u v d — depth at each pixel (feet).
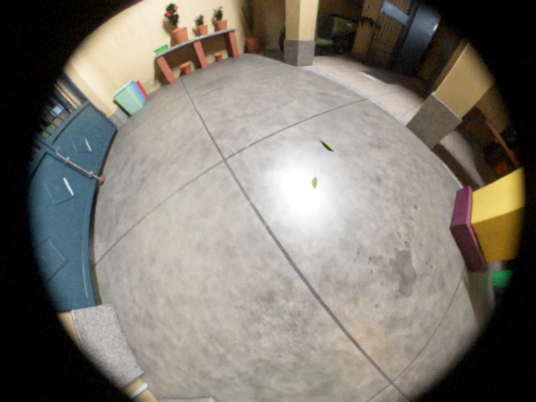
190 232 1.300
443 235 1.051
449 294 0.679
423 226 1.156
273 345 0.810
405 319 0.737
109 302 0.795
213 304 0.990
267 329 0.888
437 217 1.172
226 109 2.254
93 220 1.385
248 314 0.956
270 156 1.665
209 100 2.541
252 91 2.546
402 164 1.564
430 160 1.604
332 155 1.641
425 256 0.999
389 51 3.678
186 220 1.359
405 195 1.354
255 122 1.990
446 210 1.190
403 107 2.414
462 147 1.883
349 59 4.746
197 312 0.943
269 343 0.821
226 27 3.381
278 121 1.972
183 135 2.023
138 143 2.176
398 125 1.994
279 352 0.772
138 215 1.404
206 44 4.035
